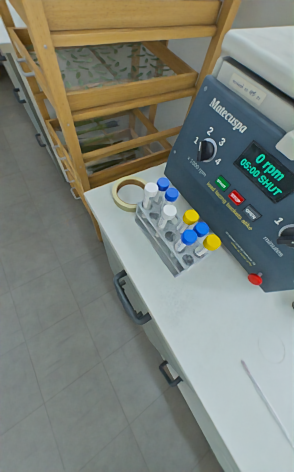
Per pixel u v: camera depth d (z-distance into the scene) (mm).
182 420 907
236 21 583
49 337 989
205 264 351
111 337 1028
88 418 864
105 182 778
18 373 904
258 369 282
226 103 247
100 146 832
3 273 1104
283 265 266
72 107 470
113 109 519
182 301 313
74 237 1272
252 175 254
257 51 202
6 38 651
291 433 252
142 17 395
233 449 236
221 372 273
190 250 284
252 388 270
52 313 1043
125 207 368
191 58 772
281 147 207
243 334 302
